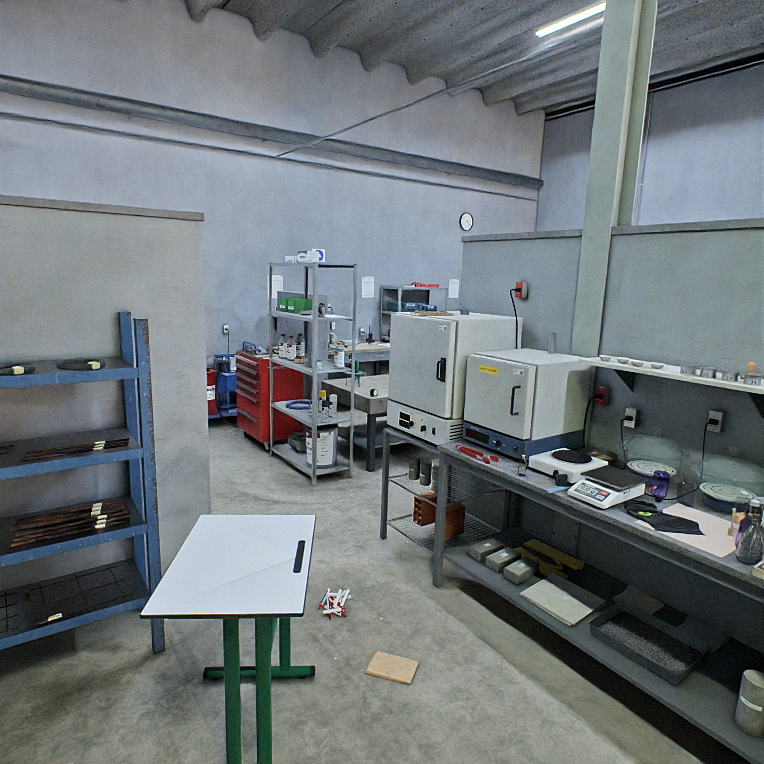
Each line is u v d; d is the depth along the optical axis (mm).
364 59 7004
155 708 2234
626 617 2550
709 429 2463
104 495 2723
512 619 2892
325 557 3465
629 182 2893
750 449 2371
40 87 5020
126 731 2119
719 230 2400
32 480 2528
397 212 7786
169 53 5761
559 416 2829
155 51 5682
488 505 3749
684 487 2493
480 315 3393
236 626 1692
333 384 5364
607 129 2774
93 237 2498
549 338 3043
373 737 2127
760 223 2258
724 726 1955
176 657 2531
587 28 5997
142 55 5621
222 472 4871
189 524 3007
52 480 2576
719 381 2218
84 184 5526
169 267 2711
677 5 5247
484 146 8511
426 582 3217
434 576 3171
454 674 2478
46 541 2260
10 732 2098
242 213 6506
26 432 2480
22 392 2444
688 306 2536
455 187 8267
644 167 7831
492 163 8669
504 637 2745
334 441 4772
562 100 8076
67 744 2053
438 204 8188
